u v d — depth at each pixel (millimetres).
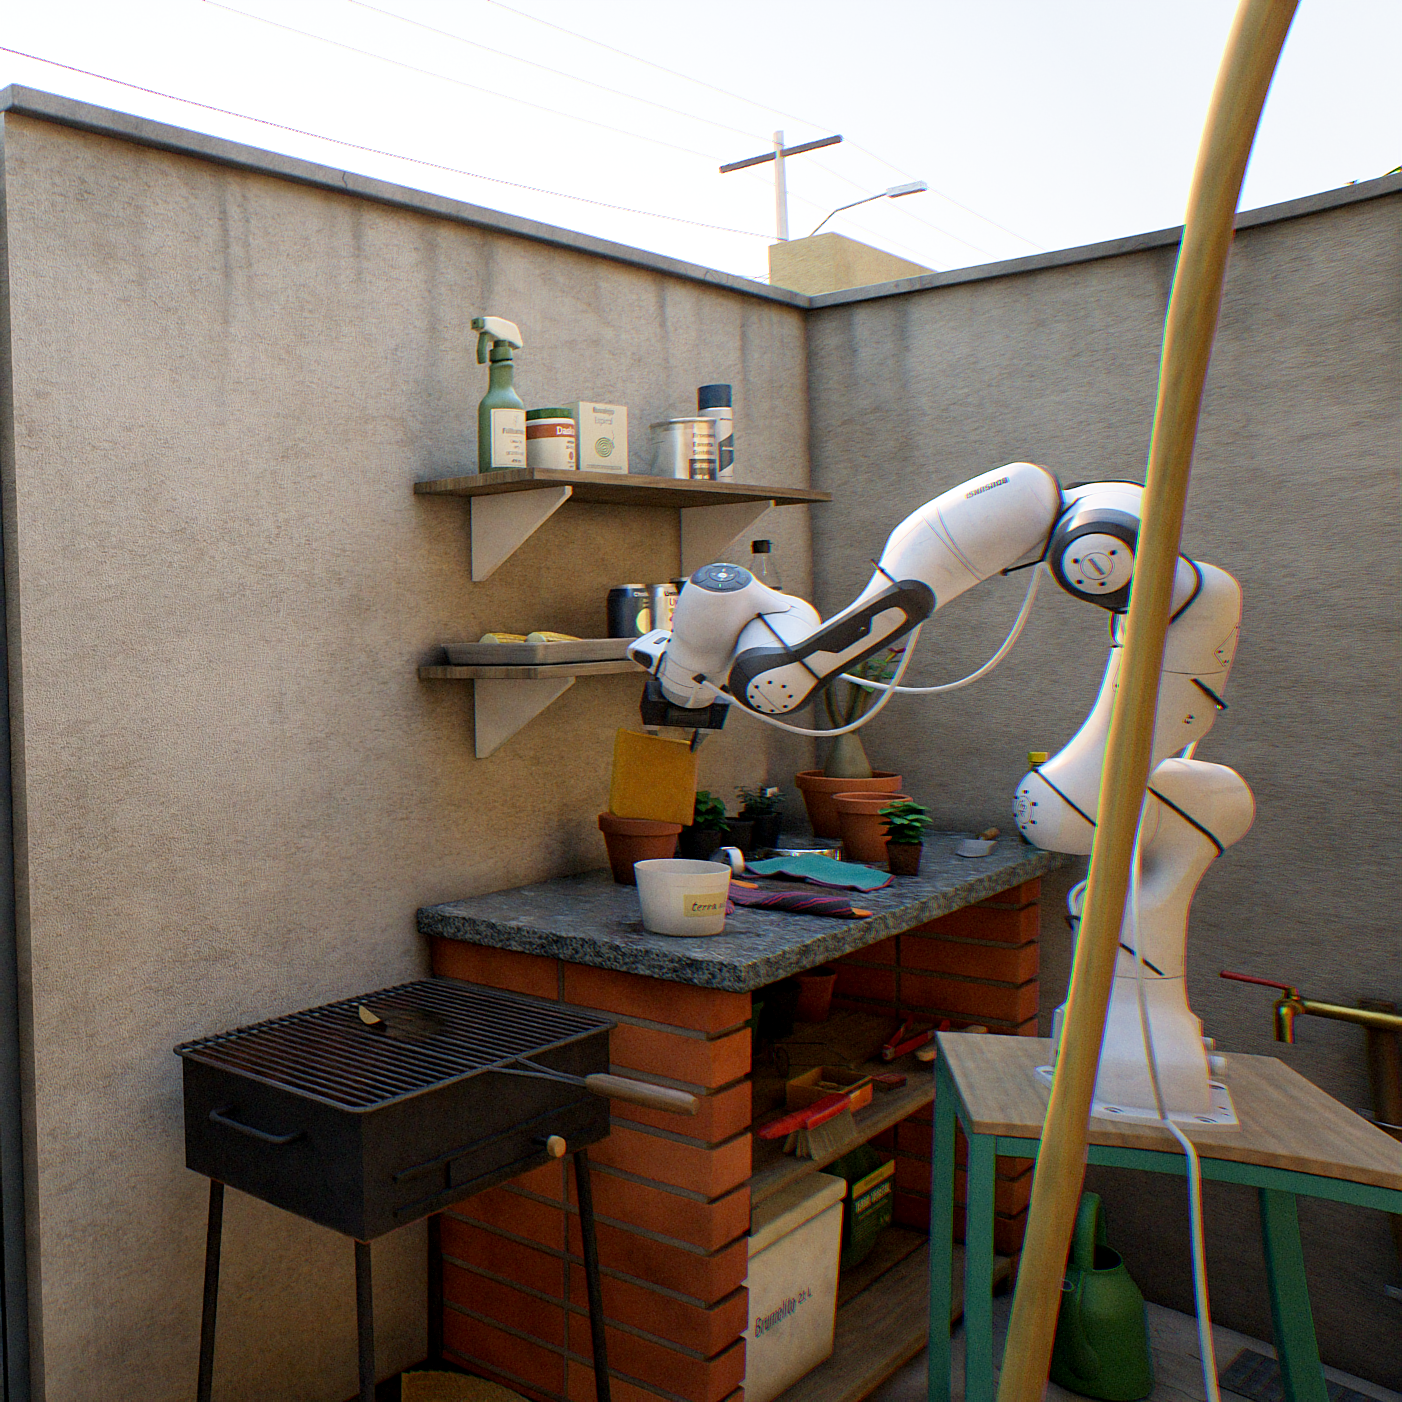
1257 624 2378
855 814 2479
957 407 2750
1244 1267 2450
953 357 2750
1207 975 2456
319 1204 1635
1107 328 2530
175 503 1887
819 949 1922
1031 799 1606
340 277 2082
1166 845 1566
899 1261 2623
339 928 2096
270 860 2005
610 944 1938
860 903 2129
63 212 1766
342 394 2088
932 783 2825
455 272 2247
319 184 2033
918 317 2798
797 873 2324
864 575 2915
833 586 2967
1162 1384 2296
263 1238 2001
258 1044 1896
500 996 2024
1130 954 1571
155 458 1864
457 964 2181
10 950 1763
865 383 2891
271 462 1998
